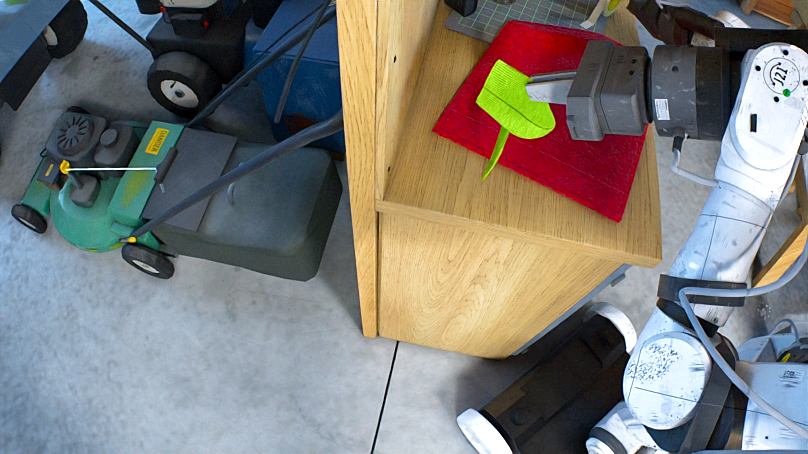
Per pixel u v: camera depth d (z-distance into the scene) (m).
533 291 0.914
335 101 1.502
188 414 1.322
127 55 2.023
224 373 1.400
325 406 1.381
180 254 1.489
